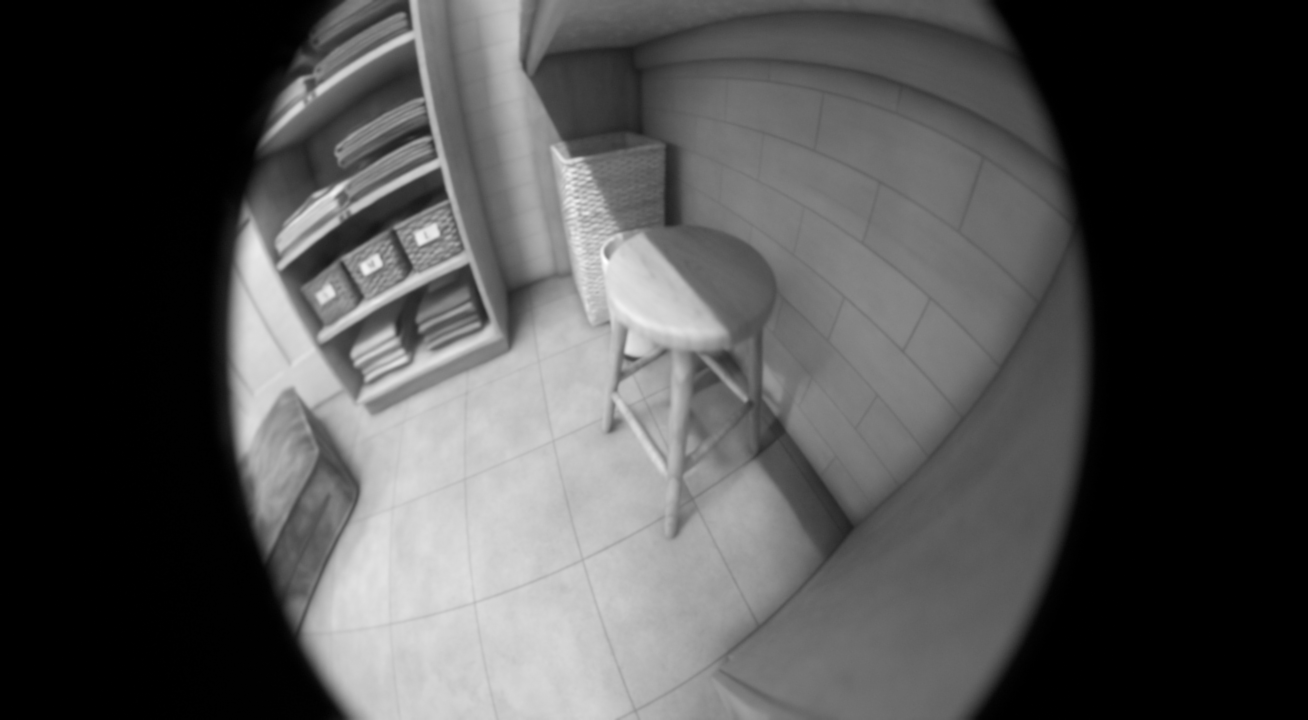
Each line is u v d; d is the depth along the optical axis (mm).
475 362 928
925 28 165
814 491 635
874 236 386
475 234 778
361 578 401
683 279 421
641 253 472
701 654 427
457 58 628
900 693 63
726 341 350
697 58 597
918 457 376
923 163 266
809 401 645
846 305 482
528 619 455
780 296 656
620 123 1033
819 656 168
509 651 404
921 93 226
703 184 817
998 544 69
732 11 395
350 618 320
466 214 697
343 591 355
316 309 485
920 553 159
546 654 414
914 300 344
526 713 327
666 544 579
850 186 399
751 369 538
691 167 846
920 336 345
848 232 434
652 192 864
